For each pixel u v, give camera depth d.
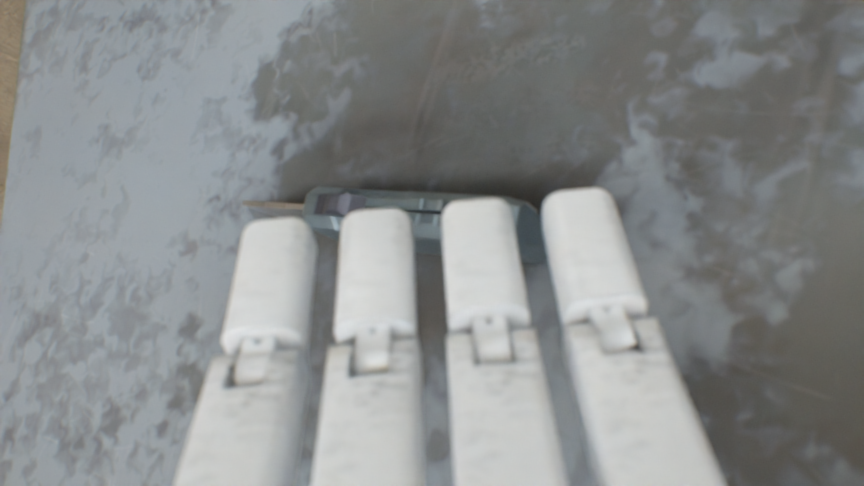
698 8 0.230
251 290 0.131
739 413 0.193
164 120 0.356
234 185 0.317
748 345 0.196
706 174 0.215
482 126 0.260
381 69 0.292
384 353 0.119
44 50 0.434
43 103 0.418
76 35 0.420
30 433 0.340
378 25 0.300
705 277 0.207
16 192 0.406
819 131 0.202
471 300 0.124
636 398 0.104
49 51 0.431
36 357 0.354
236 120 0.328
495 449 0.100
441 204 0.223
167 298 0.319
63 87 0.412
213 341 0.297
